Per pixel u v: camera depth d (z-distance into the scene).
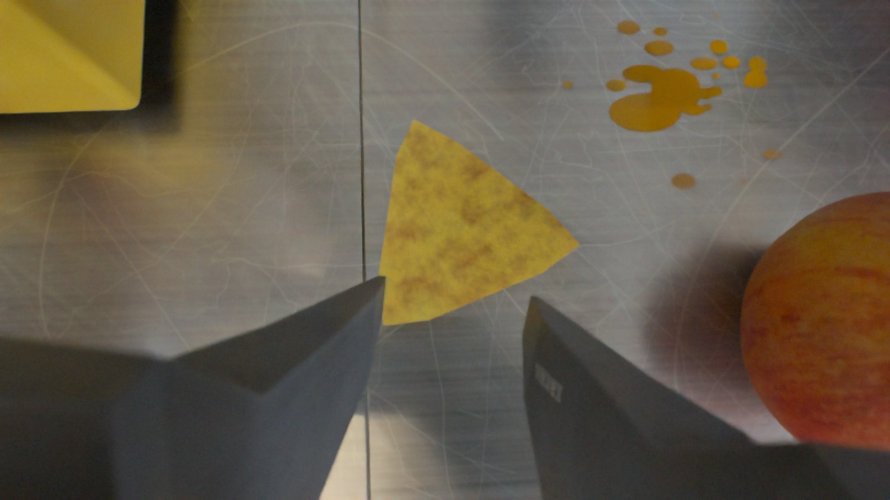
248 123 0.166
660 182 0.169
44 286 0.156
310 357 0.069
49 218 0.159
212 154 0.164
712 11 0.179
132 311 0.156
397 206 0.156
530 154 0.168
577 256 0.164
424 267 0.158
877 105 0.176
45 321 0.154
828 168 0.172
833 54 0.178
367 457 0.153
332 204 0.163
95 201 0.160
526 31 0.174
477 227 0.161
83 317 0.155
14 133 0.162
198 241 0.160
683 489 0.053
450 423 0.155
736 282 0.165
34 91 0.135
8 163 0.160
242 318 0.157
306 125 0.166
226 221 0.161
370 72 0.170
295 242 0.161
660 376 0.160
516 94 0.171
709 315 0.163
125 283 0.157
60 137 0.162
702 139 0.172
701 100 0.174
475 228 0.161
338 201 0.163
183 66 0.167
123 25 0.142
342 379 0.086
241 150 0.164
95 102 0.143
